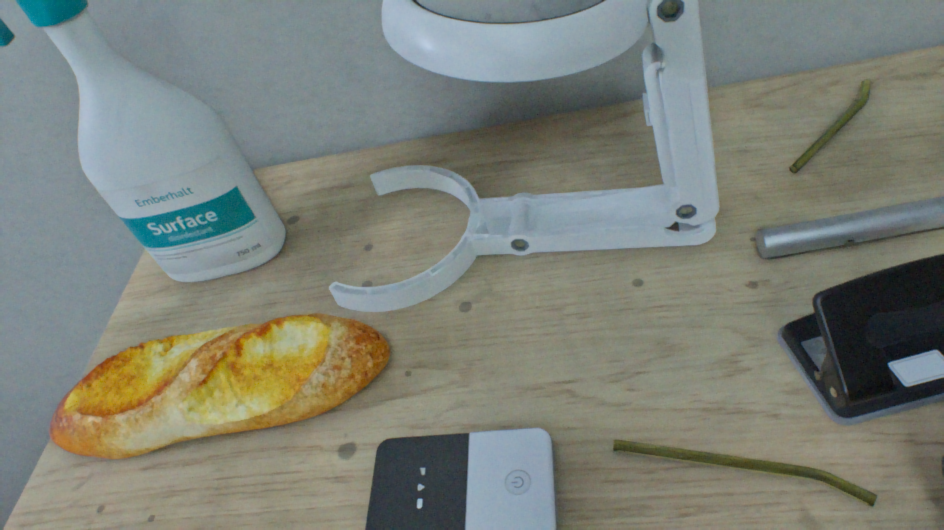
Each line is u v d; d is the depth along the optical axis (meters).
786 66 0.536
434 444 0.347
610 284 0.415
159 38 0.523
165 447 0.404
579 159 0.508
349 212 0.527
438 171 0.513
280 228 0.508
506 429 0.360
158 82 0.415
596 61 0.293
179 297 0.502
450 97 0.562
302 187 0.567
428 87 0.555
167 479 0.388
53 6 0.357
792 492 0.303
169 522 0.367
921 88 0.476
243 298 0.484
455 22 0.288
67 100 0.568
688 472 0.321
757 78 0.544
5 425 1.008
